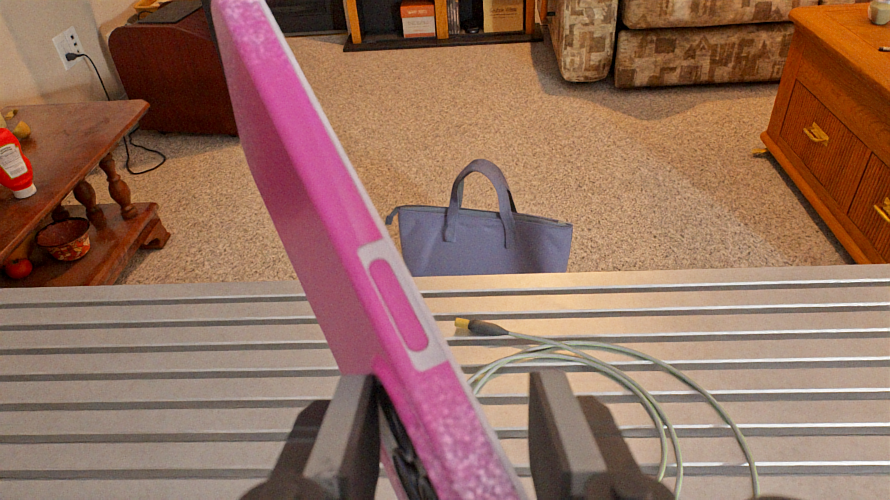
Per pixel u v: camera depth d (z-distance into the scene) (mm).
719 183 1988
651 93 2549
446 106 2581
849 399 472
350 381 119
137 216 1808
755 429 448
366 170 2204
